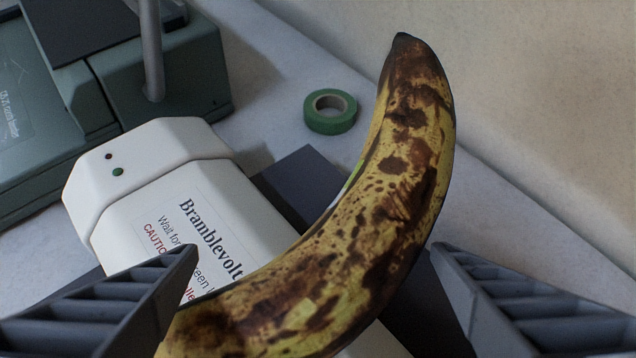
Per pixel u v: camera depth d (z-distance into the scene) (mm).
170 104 390
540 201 407
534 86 350
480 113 417
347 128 443
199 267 235
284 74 514
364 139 439
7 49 458
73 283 275
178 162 286
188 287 227
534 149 383
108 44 345
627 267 355
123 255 244
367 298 114
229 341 107
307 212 321
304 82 503
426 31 420
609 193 337
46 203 363
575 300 90
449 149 142
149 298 94
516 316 91
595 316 82
